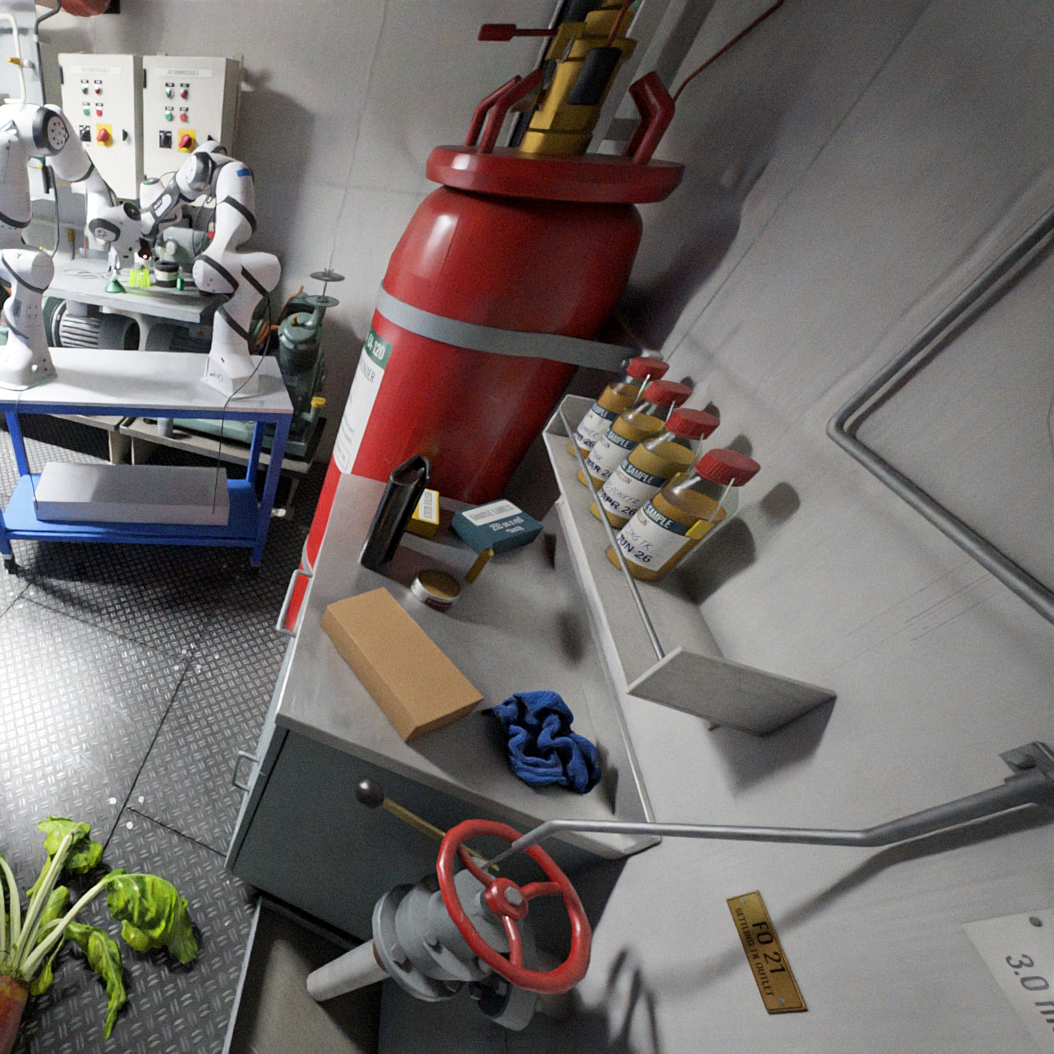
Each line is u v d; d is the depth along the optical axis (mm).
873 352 436
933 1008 289
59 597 1875
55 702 1550
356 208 1908
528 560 878
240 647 1732
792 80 643
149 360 1713
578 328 817
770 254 591
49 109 1216
